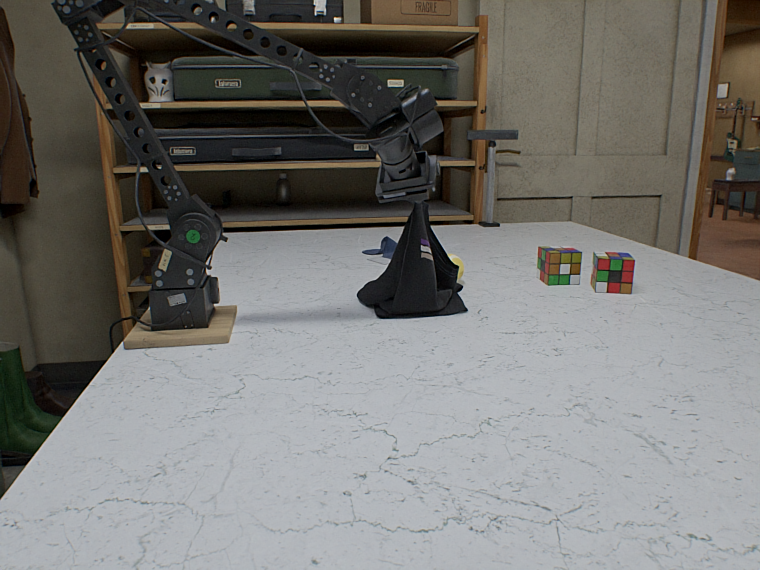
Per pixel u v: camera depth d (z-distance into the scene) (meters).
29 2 2.116
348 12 2.298
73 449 0.569
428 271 0.984
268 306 1.051
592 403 0.662
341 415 0.641
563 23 2.276
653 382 0.715
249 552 0.427
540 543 0.434
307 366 0.778
